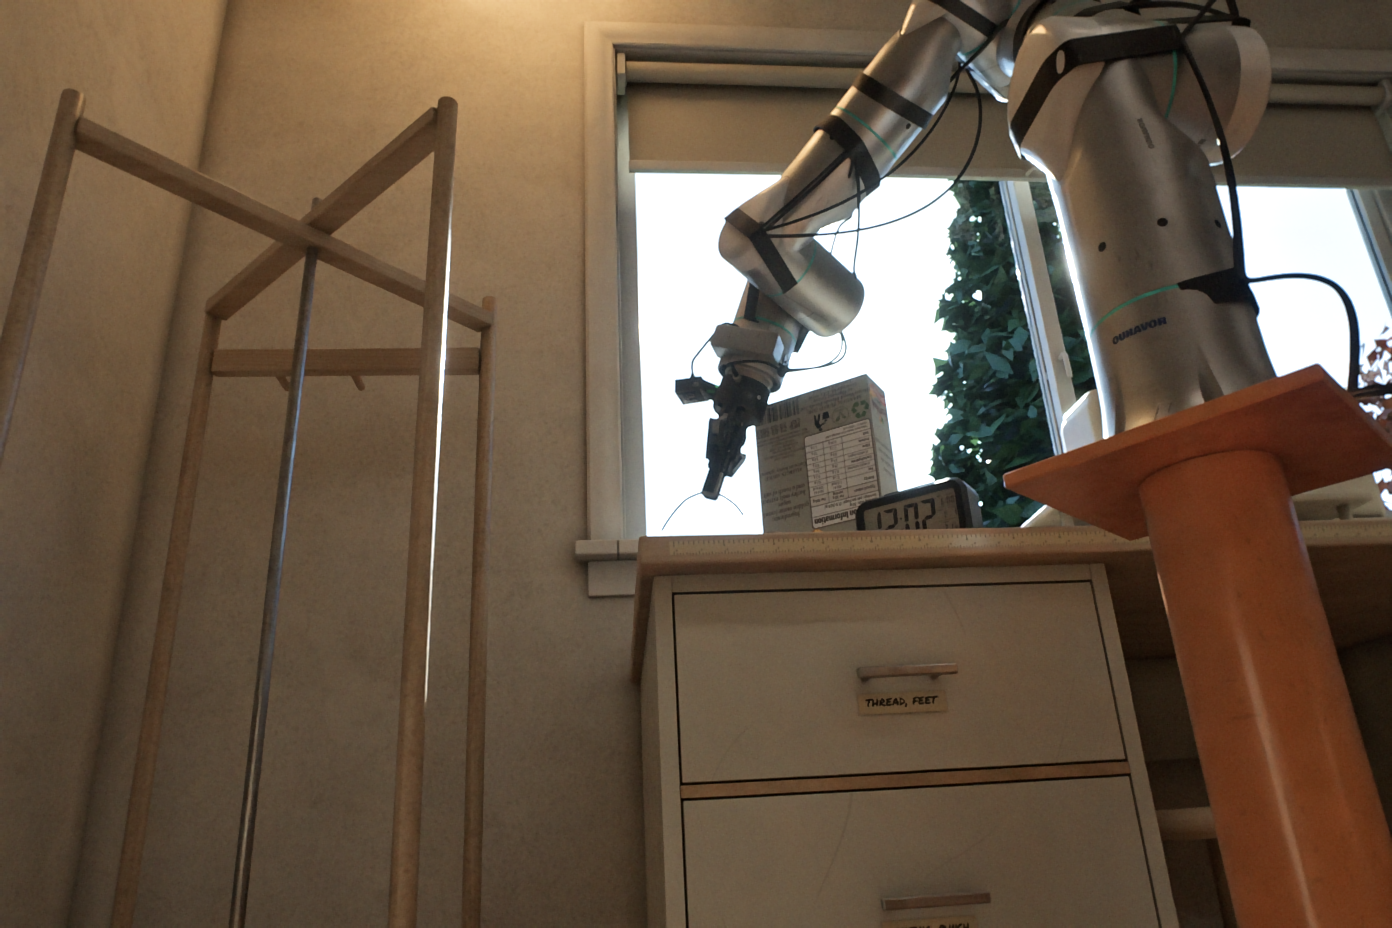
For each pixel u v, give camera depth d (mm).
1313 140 2165
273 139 1843
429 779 1447
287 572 1540
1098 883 902
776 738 924
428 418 1009
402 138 1195
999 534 980
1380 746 1524
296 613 1518
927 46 1160
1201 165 767
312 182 1815
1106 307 756
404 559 1566
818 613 973
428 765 1454
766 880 876
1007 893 892
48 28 1321
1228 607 651
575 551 1553
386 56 1943
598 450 1651
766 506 1357
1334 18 2249
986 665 970
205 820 1396
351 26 1963
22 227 1254
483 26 1995
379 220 1798
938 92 1187
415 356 1523
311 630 1511
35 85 1288
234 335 1684
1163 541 701
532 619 1550
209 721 1447
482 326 1551
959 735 941
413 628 928
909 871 891
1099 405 1324
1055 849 910
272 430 1626
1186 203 743
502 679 1511
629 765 1482
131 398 1536
